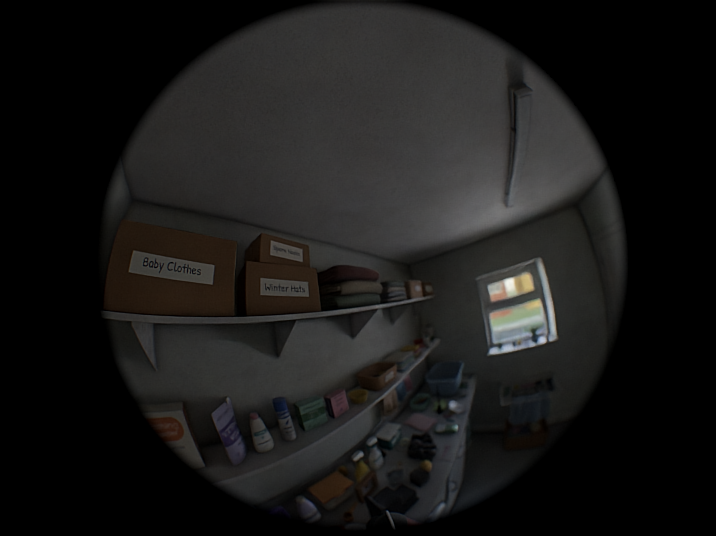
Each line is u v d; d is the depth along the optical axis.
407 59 0.215
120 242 0.162
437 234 1.357
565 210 1.004
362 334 1.204
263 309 0.501
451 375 1.608
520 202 0.912
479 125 0.390
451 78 0.250
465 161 0.571
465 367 1.594
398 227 1.132
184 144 0.264
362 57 0.211
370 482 0.445
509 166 0.561
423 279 2.112
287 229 0.912
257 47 0.133
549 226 1.150
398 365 1.141
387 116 0.383
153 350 0.280
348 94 0.305
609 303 0.551
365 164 0.568
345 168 0.573
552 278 1.109
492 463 0.677
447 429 0.786
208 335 0.491
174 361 0.342
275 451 0.358
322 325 0.967
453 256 1.891
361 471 0.505
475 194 0.817
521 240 1.374
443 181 0.701
